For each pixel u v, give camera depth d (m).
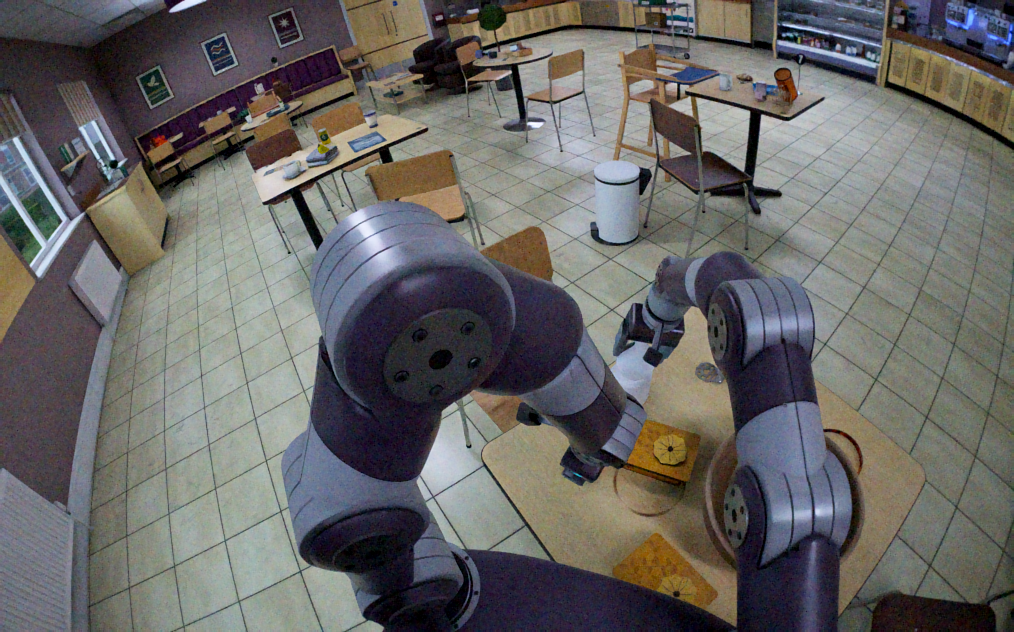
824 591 0.208
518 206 3.016
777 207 2.333
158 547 1.626
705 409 0.792
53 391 2.077
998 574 0.573
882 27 3.493
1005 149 2.102
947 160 2.230
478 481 1.594
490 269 0.189
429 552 0.369
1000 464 0.804
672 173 2.065
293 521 0.263
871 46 3.822
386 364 0.180
